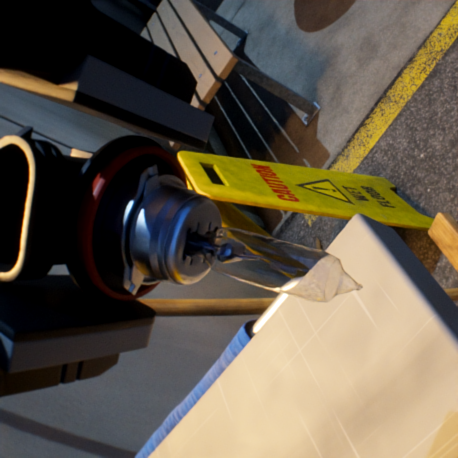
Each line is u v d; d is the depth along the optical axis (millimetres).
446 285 1190
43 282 86
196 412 268
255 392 240
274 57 2237
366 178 1399
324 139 1751
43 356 66
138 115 75
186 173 1021
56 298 81
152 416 780
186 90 90
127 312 88
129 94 72
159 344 952
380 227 237
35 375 70
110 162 83
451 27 1494
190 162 1058
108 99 68
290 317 242
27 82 66
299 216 1698
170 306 672
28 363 64
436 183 1331
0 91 1321
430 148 1391
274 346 243
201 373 959
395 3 1745
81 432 656
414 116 1481
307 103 1808
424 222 1228
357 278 221
